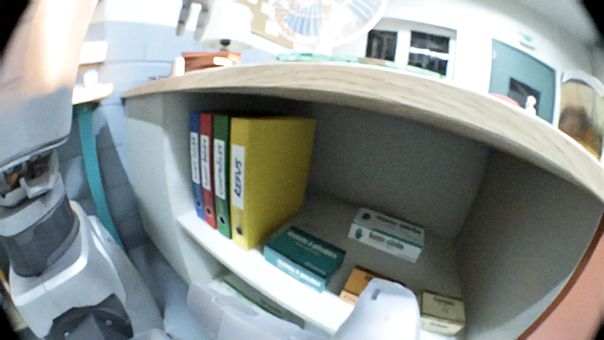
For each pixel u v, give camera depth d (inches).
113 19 15.60
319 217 26.31
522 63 38.66
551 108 35.21
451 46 58.83
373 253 20.49
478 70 52.61
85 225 3.78
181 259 23.98
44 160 2.07
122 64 22.19
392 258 19.87
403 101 5.16
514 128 3.49
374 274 15.95
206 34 23.74
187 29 30.43
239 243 18.37
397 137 25.18
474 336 8.61
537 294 4.61
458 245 21.46
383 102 5.52
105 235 6.99
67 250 2.50
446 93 4.42
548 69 29.94
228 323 2.92
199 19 12.40
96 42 14.48
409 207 26.68
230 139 15.70
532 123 3.05
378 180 28.21
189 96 17.80
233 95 22.93
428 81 4.59
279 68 6.93
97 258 3.34
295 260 15.69
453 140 21.22
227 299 3.64
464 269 16.78
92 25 12.48
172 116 16.92
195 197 20.89
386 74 5.16
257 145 15.27
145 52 25.23
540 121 2.85
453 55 59.88
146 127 19.49
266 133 15.79
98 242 4.08
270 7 15.44
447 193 23.25
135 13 18.77
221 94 21.32
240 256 17.56
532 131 3.12
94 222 6.55
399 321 2.50
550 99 34.32
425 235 24.66
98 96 9.93
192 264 24.55
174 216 20.47
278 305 25.54
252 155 15.11
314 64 6.21
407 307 2.86
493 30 41.36
